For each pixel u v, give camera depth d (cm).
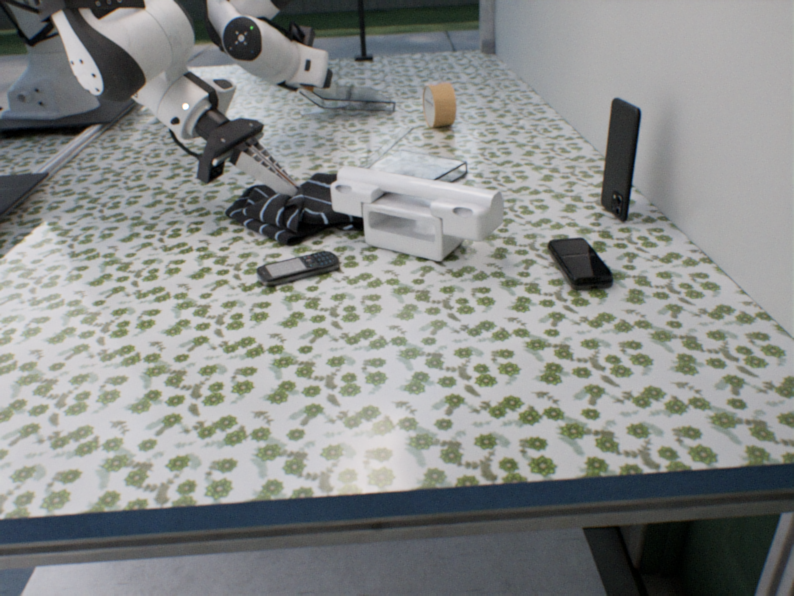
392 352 70.1
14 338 76.6
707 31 81.4
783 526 63.6
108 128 156.5
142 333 76.1
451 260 87.9
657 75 96.1
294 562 128.1
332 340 72.7
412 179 88.4
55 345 74.8
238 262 90.7
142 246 97.0
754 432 56.9
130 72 86.9
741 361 65.6
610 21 112.8
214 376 68.1
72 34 84.3
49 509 53.5
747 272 76.1
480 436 58.2
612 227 94.2
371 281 84.0
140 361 71.2
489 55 209.9
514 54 185.7
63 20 84.0
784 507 57.6
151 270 90.0
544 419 59.7
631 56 105.0
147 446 59.4
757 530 111.9
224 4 113.3
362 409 62.3
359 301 79.8
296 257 88.5
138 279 87.9
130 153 137.9
